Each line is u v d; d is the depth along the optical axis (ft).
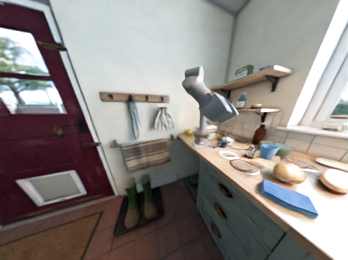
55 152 2.332
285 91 1.916
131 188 2.582
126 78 2.211
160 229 2.307
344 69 1.627
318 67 1.651
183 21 2.251
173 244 2.046
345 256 0.526
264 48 2.144
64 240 2.106
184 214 2.638
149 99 2.491
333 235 0.614
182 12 2.188
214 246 2.011
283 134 2.012
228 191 1.336
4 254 1.900
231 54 2.930
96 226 2.371
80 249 1.971
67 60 1.834
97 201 3.029
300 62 1.688
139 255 1.893
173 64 2.478
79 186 2.770
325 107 1.848
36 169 2.258
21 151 2.105
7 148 1.967
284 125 1.998
